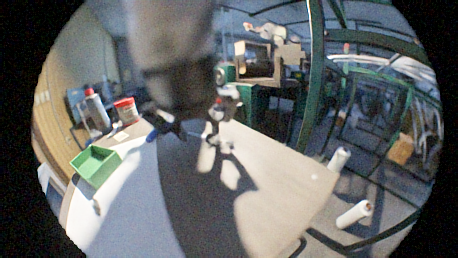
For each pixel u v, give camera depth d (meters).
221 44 5.579
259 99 1.393
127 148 0.197
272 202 0.108
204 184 0.134
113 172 0.130
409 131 0.884
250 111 0.799
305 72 1.794
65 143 0.479
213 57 0.090
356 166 0.922
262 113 1.529
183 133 0.194
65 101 0.511
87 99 0.175
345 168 0.934
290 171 0.147
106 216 0.059
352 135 1.519
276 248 0.060
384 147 1.058
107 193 0.090
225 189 0.128
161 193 0.115
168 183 0.131
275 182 0.133
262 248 0.062
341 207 0.579
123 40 2.610
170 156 0.183
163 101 0.095
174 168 0.157
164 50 0.055
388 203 0.359
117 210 0.074
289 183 0.129
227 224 0.087
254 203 0.109
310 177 0.132
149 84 0.079
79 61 0.674
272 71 0.961
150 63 0.060
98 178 0.094
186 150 0.199
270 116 1.240
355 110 2.366
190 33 0.054
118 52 2.781
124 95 2.512
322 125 1.917
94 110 0.204
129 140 0.229
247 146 0.206
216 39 4.941
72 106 0.601
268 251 0.059
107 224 0.051
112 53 2.253
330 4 0.258
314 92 0.312
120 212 0.074
